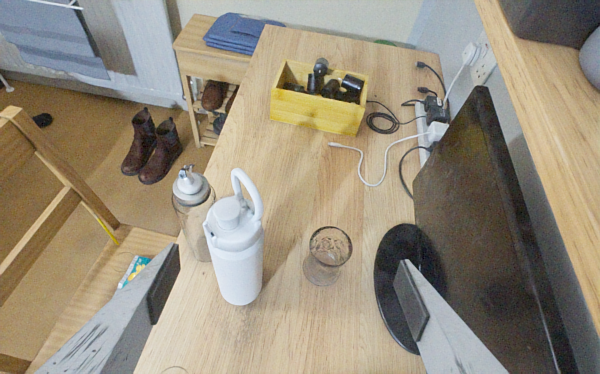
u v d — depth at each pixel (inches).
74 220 56.21
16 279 26.61
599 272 5.64
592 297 5.68
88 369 3.50
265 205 26.96
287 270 23.87
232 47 49.09
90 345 3.76
